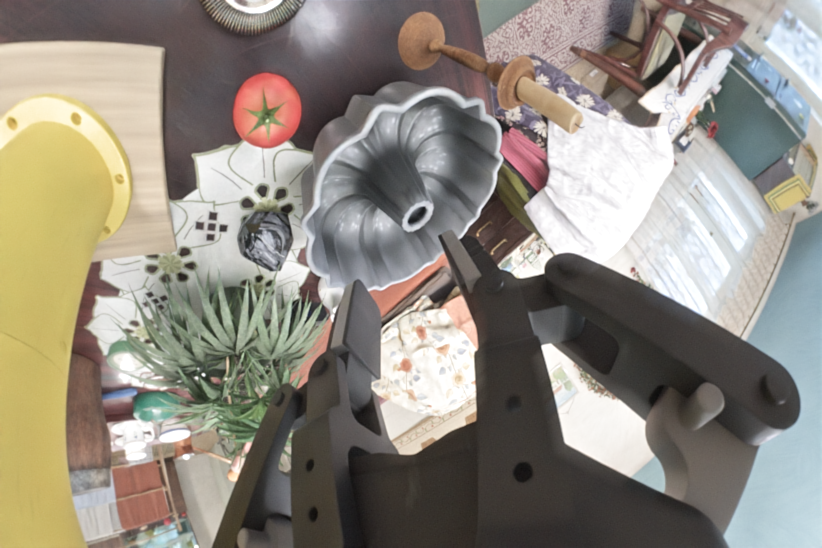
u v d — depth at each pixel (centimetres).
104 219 6.6
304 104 16.3
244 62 10.3
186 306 13.6
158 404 24.2
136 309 15.2
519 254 133.4
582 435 121.2
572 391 129.9
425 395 99.1
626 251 129.2
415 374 104.2
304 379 131.0
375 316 9.9
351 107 15.7
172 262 16.6
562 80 67.1
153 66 5.4
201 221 16.8
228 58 9.3
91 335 10.5
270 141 13.7
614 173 53.3
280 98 11.9
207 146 12.8
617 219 55.9
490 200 133.2
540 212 72.0
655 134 46.9
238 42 8.9
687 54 64.7
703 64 40.5
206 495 190.3
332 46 13.5
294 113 13.5
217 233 19.1
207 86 9.6
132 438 20.5
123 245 10.4
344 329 7.1
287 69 12.9
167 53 5.8
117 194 7.6
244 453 18.1
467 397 99.1
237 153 15.3
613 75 72.7
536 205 72.2
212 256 20.4
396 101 14.4
